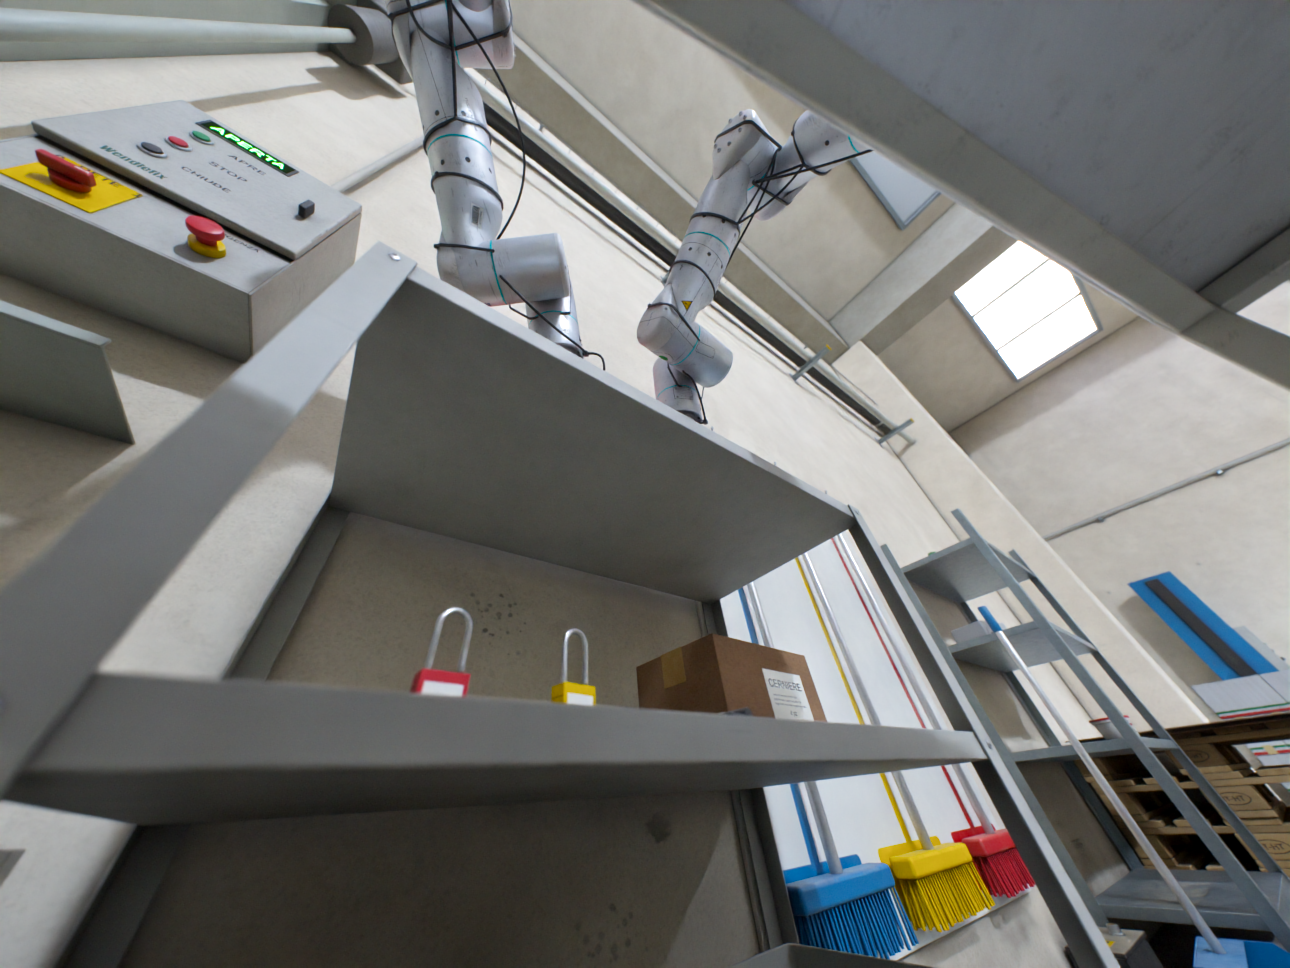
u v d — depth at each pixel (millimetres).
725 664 533
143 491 166
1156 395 5722
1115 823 1809
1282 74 276
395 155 1379
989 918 959
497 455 545
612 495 631
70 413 481
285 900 389
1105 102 281
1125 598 5340
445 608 637
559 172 2456
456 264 621
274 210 698
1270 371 349
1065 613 1999
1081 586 2888
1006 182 290
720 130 4114
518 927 474
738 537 756
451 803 412
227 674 428
